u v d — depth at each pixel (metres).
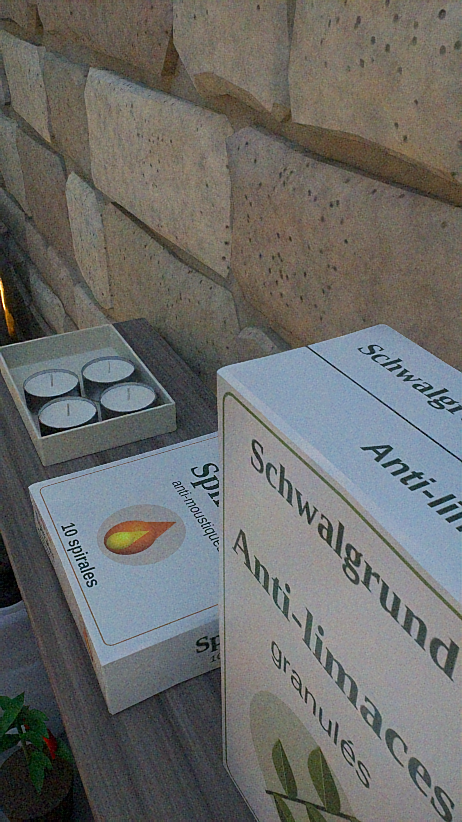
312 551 0.161
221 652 0.239
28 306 1.253
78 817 0.688
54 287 0.991
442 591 0.120
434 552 0.124
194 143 0.462
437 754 0.135
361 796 0.171
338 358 0.183
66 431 0.433
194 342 0.552
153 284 0.601
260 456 0.171
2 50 0.947
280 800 0.227
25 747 0.627
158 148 0.505
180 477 0.374
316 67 0.310
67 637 0.330
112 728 0.291
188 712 0.297
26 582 0.359
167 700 0.302
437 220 0.279
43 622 0.338
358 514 0.139
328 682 0.170
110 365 0.511
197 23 0.401
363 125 0.296
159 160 0.514
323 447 0.151
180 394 0.510
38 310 1.147
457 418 0.160
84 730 0.291
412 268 0.296
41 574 0.363
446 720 0.129
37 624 0.337
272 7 0.341
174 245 0.570
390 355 0.185
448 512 0.133
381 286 0.316
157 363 0.548
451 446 0.151
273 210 0.381
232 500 0.194
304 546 0.164
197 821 0.260
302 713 0.190
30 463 0.442
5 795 0.642
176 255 0.568
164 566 0.320
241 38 0.364
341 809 0.184
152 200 0.541
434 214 0.281
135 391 0.481
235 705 0.242
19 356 0.536
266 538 0.181
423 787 0.144
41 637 0.331
